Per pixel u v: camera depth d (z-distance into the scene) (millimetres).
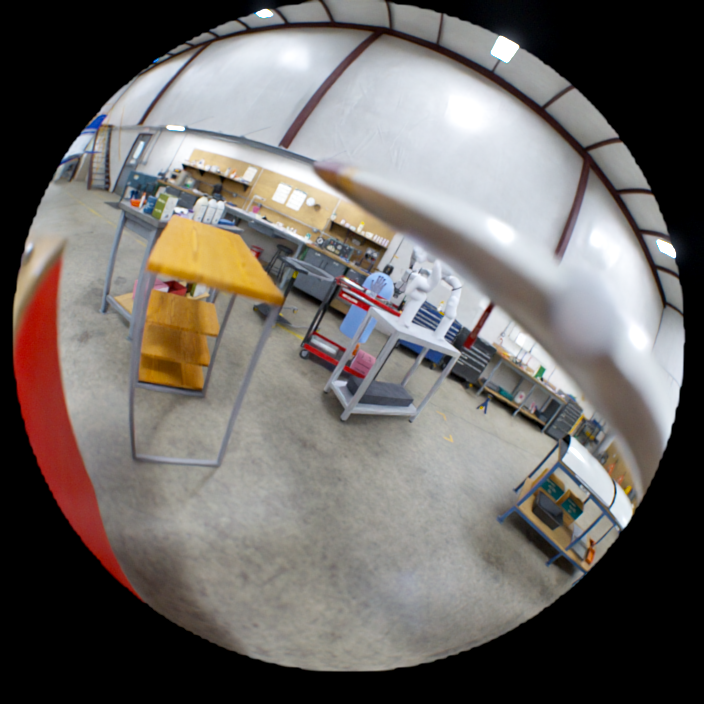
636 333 169
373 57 3878
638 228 3620
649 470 96
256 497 1199
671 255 2023
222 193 5013
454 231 321
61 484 180
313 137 4749
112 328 1558
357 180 463
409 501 1676
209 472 1175
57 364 325
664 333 3865
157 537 675
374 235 4936
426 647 508
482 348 4697
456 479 2149
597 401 234
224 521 969
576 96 1666
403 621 731
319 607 733
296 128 4545
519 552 1393
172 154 4827
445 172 4656
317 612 701
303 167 4727
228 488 1156
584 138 3092
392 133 4553
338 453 1846
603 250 4362
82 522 205
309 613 682
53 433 234
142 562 499
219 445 1375
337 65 4057
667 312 3720
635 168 1695
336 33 3583
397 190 397
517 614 642
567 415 4792
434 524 1532
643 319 4458
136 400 1244
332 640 545
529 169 4268
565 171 4048
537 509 1611
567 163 3952
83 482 393
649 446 109
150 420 1205
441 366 5309
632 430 151
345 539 1192
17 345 90
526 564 1244
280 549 976
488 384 4953
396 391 2647
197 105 4578
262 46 3831
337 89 4313
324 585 869
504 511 1912
